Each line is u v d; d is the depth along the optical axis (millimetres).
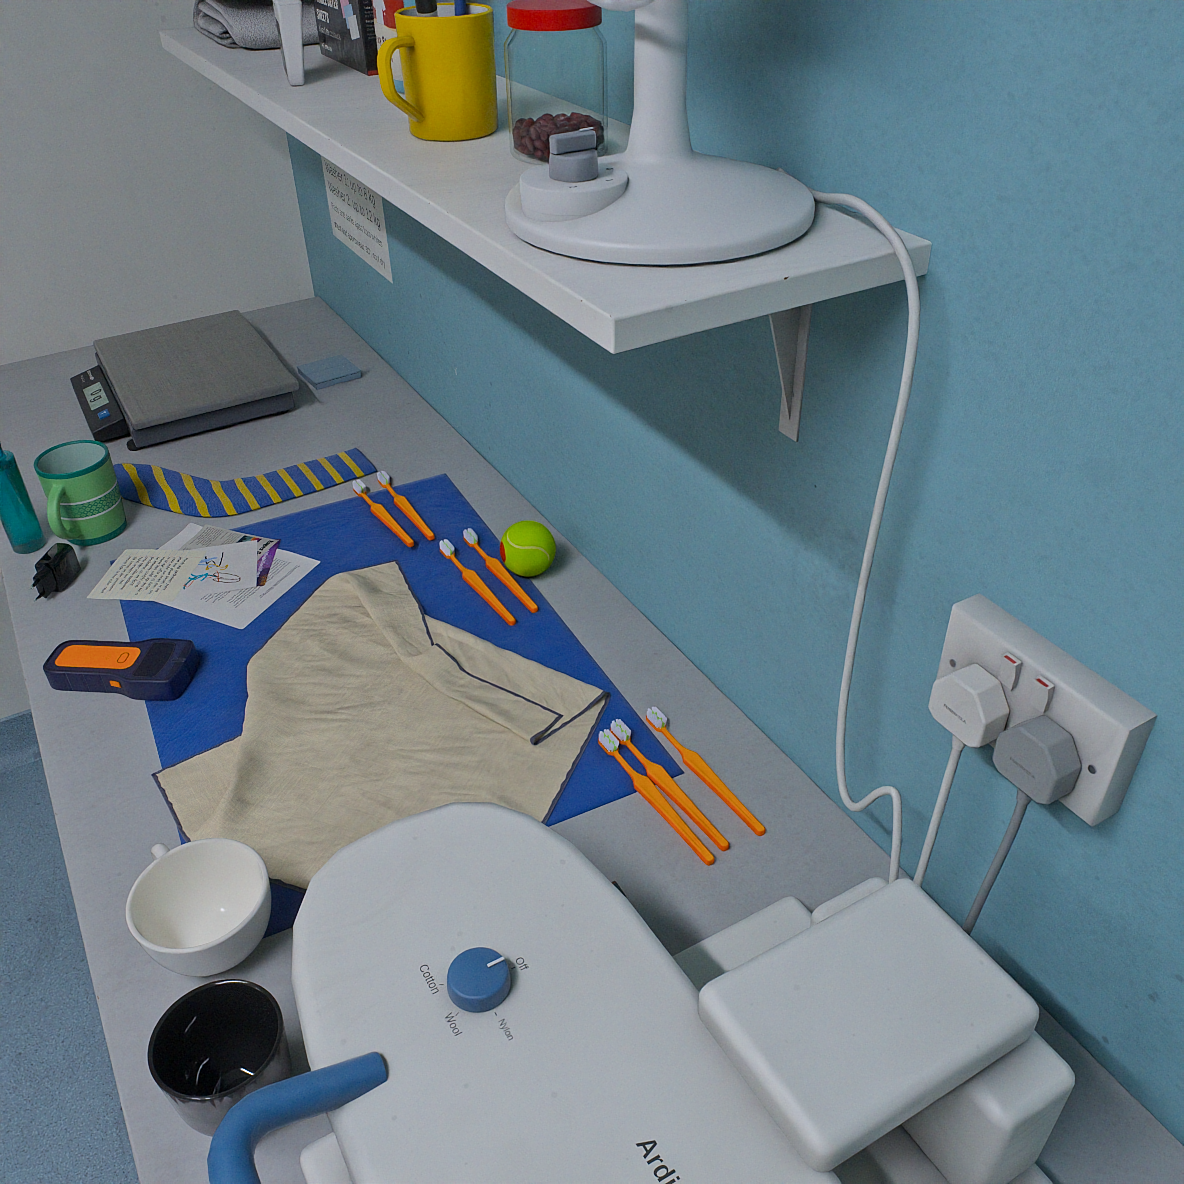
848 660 847
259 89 1103
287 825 986
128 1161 1591
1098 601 659
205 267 1959
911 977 638
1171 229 542
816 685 968
